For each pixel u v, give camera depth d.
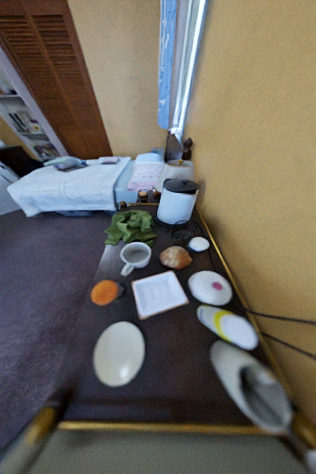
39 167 2.336
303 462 0.203
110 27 1.310
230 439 0.181
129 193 1.180
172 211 0.403
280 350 0.240
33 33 1.355
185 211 0.399
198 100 0.681
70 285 0.956
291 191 0.222
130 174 1.437
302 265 0.205
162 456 0.162
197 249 0.358
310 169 0.195
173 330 0.250
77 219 1.597
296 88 0.215
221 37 0.453
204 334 0.245
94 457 0.160
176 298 0.267
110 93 1.755
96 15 1.253
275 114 0.252
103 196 1.135
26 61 1.529
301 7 0.208
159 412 0.180
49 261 1.121
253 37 0.308
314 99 0.191
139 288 0.283
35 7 1.229
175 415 0.178
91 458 0.159
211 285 0.248
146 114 1.964
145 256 0.380
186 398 0.189
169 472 0.148
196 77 0.714
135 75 1.604
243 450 0.169
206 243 0.359
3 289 0.937
